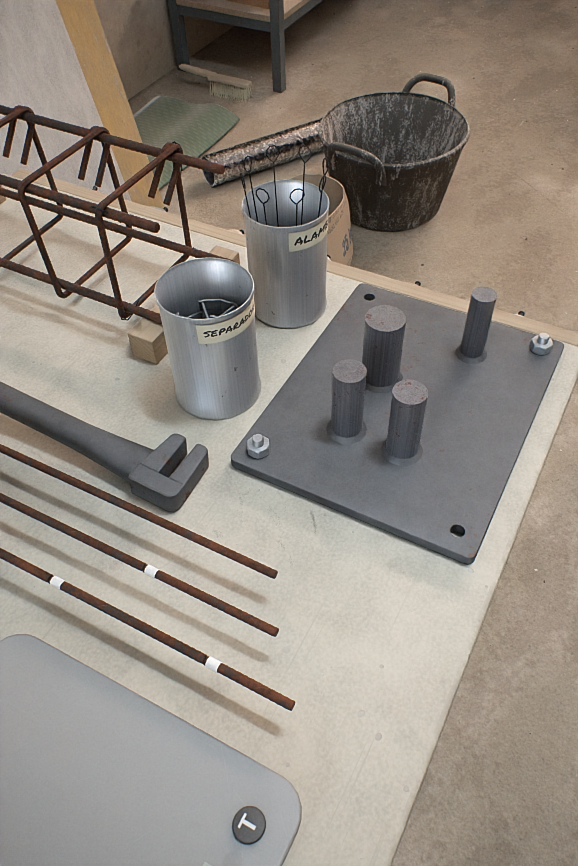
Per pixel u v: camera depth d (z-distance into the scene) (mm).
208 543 490
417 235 1986
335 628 483
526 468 568
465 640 476
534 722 1125
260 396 626
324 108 2489
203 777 407
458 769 1082
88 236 790
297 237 609
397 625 483
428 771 1081
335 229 1717
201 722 445
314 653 472
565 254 1912
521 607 1251
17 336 684
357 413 556
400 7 3064
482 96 2517
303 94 2561
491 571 509
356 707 448
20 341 679
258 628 451
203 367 563
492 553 518
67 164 1393
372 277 735
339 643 476
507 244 1948
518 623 1232
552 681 1166
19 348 673
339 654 471
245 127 2413
